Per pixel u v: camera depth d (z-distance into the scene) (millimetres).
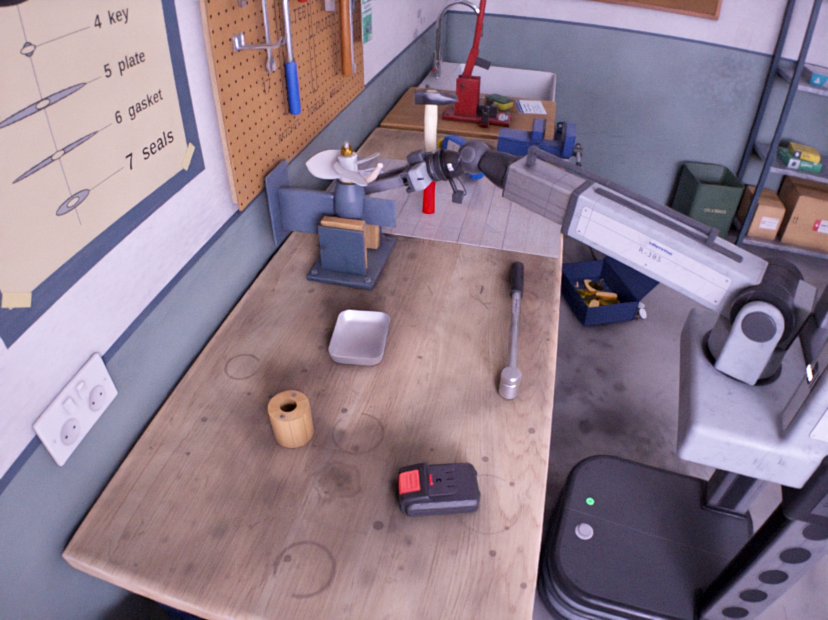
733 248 926
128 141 748
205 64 894
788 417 821
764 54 2539
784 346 872
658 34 2636
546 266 1254
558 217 1064
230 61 928
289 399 854
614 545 1380
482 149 1136
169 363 948
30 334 628
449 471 791
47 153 606
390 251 1276
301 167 1374
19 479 629
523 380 981
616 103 2922
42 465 669
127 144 748
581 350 2354
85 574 770
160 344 914
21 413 626
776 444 820
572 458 1924
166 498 780
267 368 995
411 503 759
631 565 1334
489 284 1199
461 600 678
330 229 1140
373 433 887
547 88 2673
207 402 928
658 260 959
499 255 1285
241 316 1105
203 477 812
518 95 2729
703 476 1851
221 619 658
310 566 710
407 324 1094
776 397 899
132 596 900
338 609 666
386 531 754
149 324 875
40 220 616
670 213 941
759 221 2801
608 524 1429
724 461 869
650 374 2245
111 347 788
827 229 2700
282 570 704
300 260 1259
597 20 2674
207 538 734
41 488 670
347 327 1078
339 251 1170
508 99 2058
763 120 2751
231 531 745
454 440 879
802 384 798
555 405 2115
